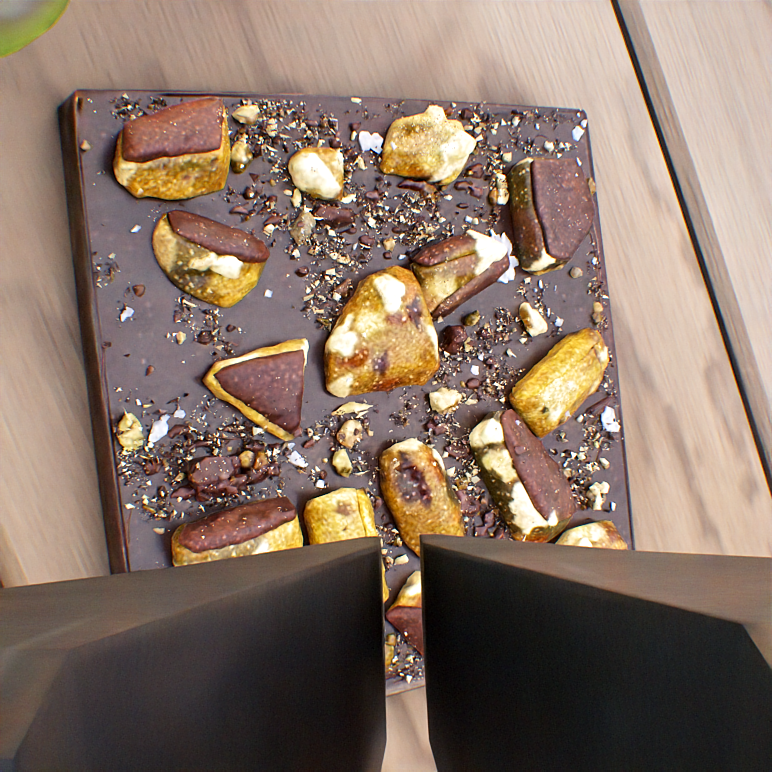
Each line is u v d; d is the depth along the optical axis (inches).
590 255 8.58
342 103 7.55
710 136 9.76
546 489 7.92
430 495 7.40
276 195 7.25
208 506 6.90
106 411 6.61
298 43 7.74
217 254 6.77
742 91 10.01
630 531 8.65
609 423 8.54
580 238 8.23
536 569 2.36
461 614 3.11
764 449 10.07
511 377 8.13
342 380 7.29
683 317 9.48
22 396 6.68
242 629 2.11
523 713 2.49
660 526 9.23
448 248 7.63
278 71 7.65
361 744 3.36
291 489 7.22
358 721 3.31
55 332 6.80
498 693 2.73
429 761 8.00
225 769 1.99
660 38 9.52
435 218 7.83
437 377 7.82
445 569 3.30
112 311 6.67
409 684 7.59
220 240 6.78
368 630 3.48
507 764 2.68
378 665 3.67
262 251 6.92
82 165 6.62
